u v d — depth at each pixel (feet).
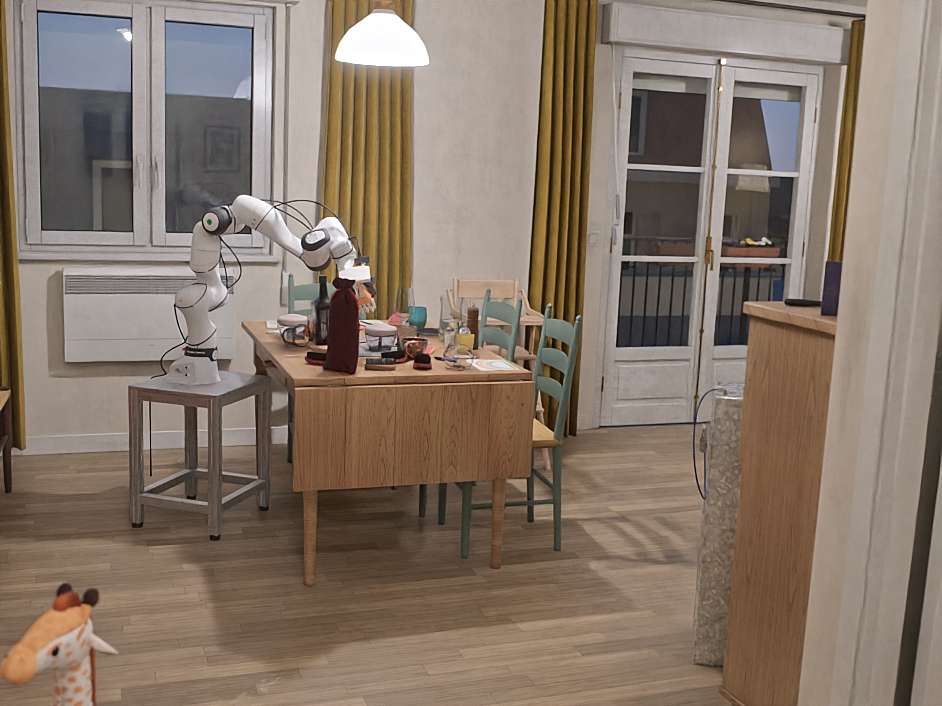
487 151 18.607
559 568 12.999
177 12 16.654
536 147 18.185
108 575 12.142
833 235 20.654
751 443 8.799
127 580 12.025
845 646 7.212
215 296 13.714
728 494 10.228
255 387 14.033
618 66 19.172
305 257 13.136
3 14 15.143
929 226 6.655
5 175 15.552
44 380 16.761
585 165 18.566
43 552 12.745
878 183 6.892
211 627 10.914
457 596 12.006
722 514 10.269
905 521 7.056
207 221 13.131
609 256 19.766
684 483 16.882
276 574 12.411
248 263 17.536
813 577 7.592
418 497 15.574
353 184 17.398
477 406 12.117
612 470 17.457
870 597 7.066
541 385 14.216
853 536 7.122
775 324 8.460
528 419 12.365
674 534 14.427
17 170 16.329
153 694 9.483
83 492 15.095
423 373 12.026
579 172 18.459
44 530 13.494
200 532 13.695
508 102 18.583
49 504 14.507
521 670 10.276
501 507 12.759
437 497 15.614
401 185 17.678
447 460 12.106
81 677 5.681
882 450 6.897
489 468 12.303
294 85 17.293
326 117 17.038
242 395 13.715
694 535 14.420
